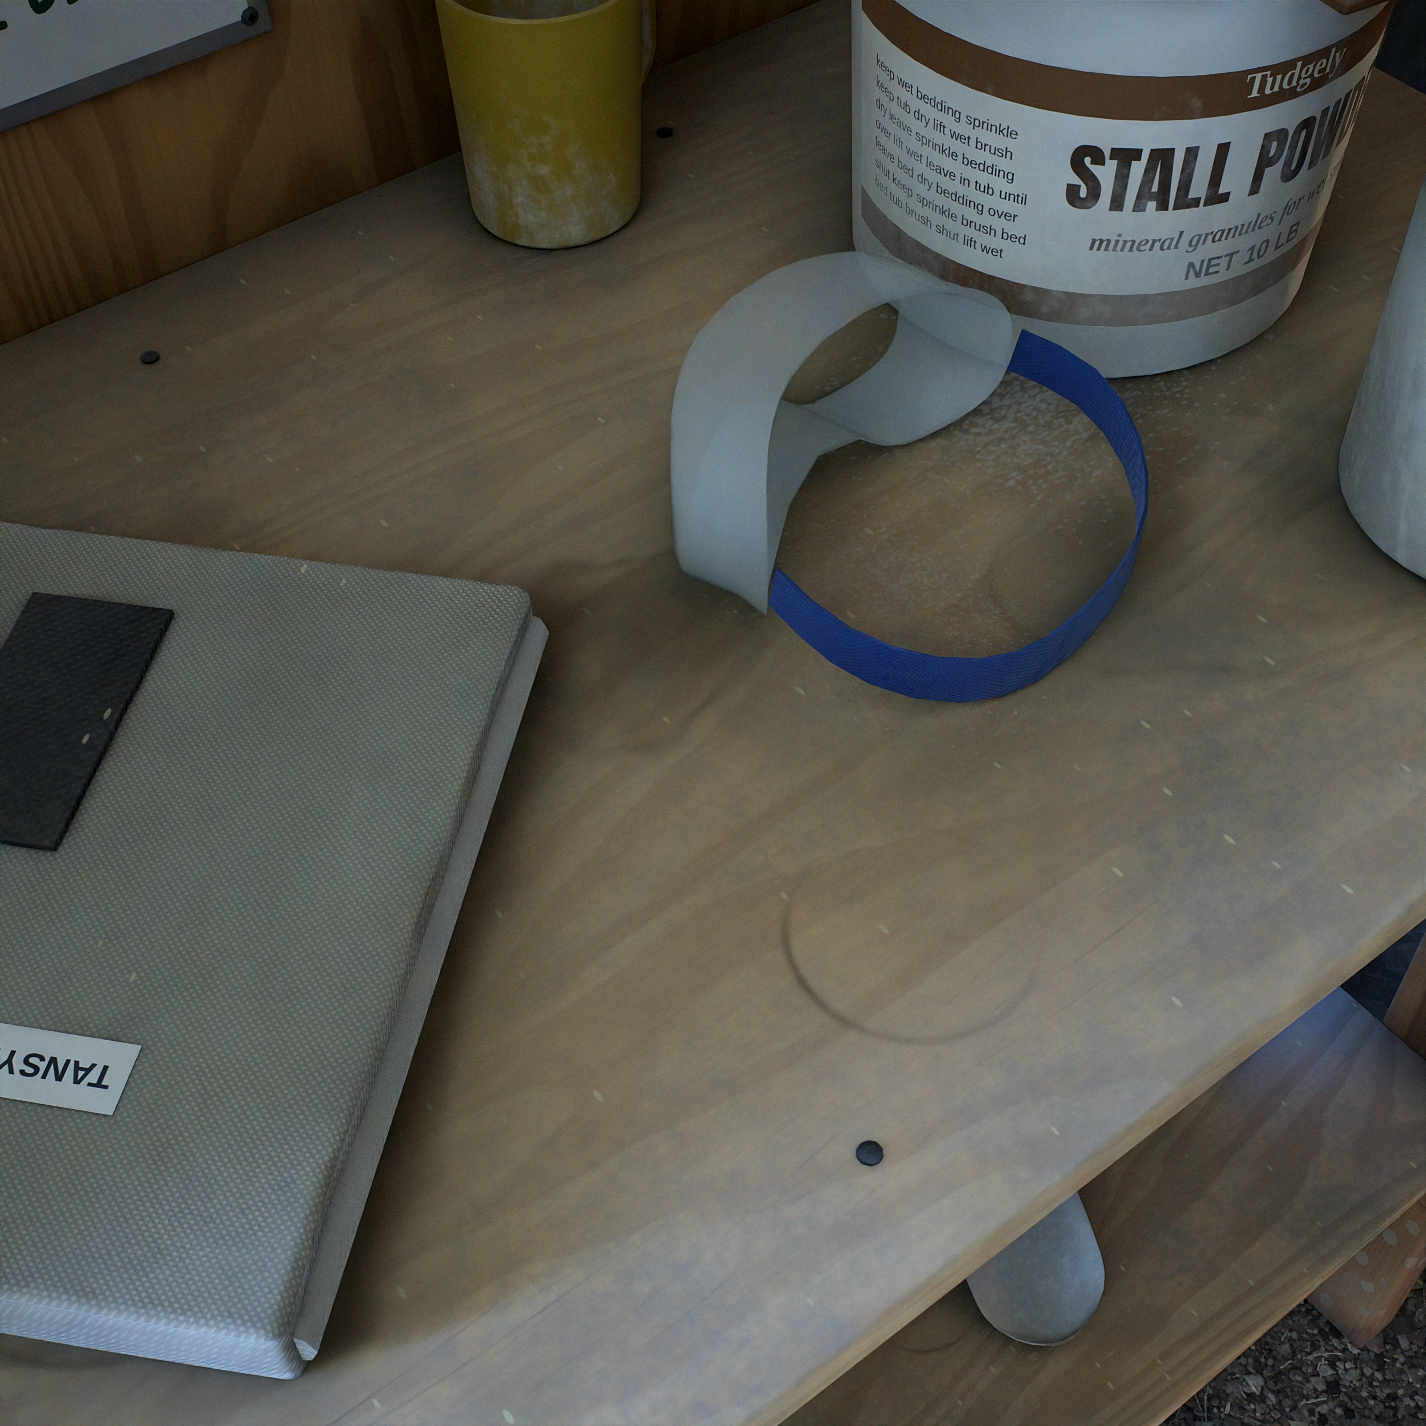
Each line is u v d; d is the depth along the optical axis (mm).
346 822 583
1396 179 852
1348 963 590
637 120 804
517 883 610
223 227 822
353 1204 516
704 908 602
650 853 617
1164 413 752
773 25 941
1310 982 583
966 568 698
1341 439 741
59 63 724
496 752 614
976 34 664
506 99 765
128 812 587
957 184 715
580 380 769
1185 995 580
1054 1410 1020
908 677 633
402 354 781
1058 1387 1028
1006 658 638
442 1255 529
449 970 589
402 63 828
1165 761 639
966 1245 529
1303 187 719
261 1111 520
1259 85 662
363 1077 528
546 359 777
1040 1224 1078
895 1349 1043
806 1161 546
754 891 606
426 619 638
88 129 755
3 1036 535
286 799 589
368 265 819
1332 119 701
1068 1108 556
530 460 738
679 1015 577
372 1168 525
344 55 807
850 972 587
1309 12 646
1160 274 721
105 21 725
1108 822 622
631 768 639
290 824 583
